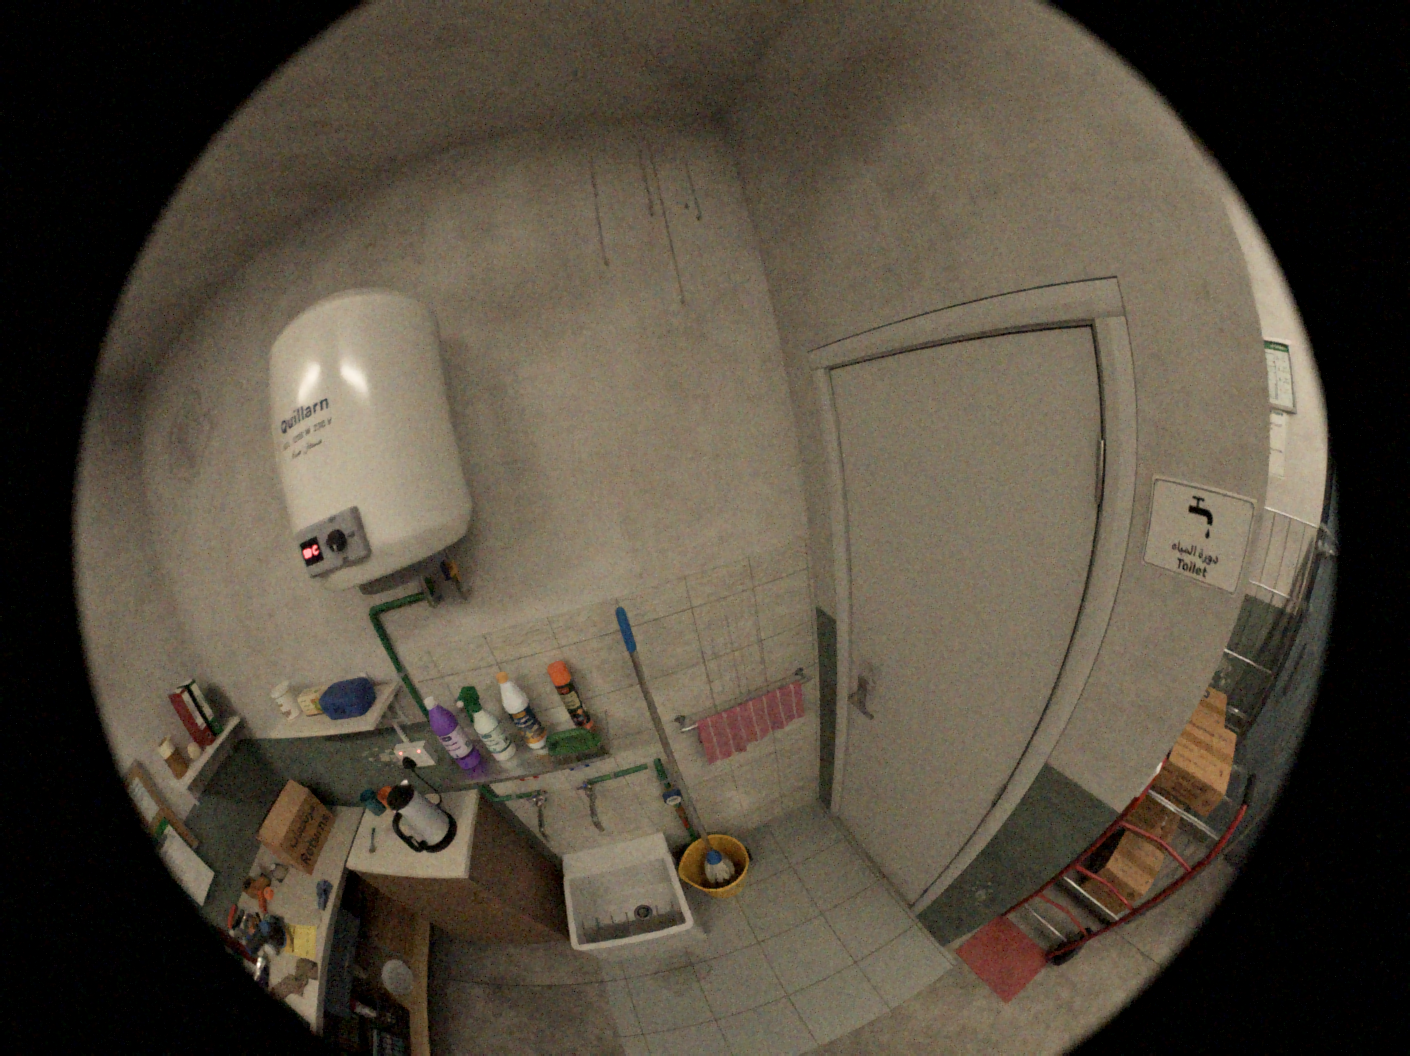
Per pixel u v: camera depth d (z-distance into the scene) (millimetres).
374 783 785
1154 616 212
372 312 340
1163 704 174
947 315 443
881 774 983
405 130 291
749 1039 370
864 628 963
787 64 342
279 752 589
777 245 770
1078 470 325
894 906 830
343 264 465
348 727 554
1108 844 421
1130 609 253
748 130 608
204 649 392
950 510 593
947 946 537
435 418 504
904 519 723
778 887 1091
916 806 803
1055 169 135
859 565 925
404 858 568
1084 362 264
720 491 986
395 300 374
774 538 1074
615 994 594
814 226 621
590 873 1032
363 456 376
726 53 355
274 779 563
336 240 420
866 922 803
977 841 527
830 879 1067
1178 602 173
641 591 973
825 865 1146
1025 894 323
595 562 919
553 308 736
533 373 763
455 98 279
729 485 990
